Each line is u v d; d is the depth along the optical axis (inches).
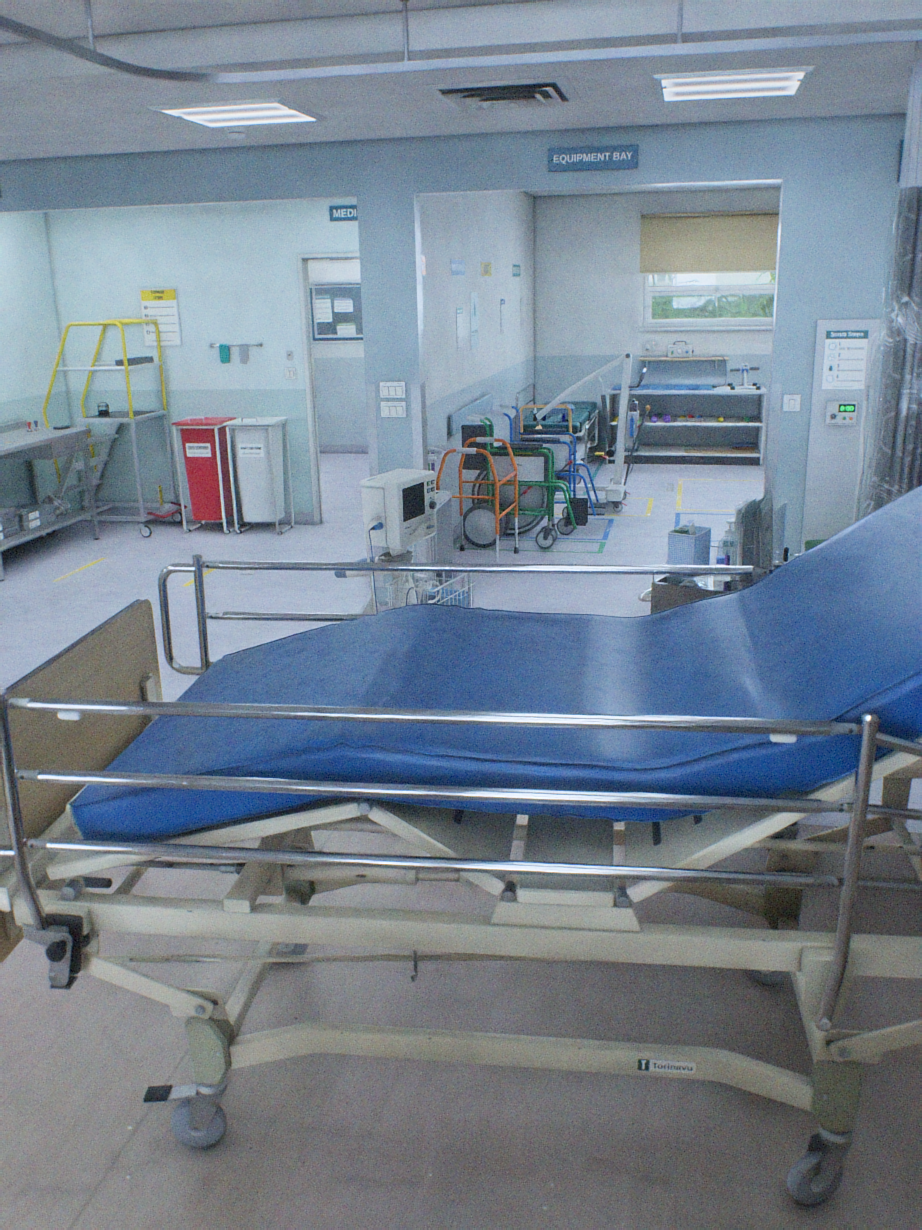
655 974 115.17
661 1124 94.51
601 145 212.48
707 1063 83.62
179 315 327.04
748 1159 90.45
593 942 78.08
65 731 96.39
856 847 70.16
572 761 74.23
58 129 196.60
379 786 73.59
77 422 344.86
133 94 164.11
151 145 221.68
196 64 144.85
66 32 143.63
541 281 442.65
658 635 98.57
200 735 86.03
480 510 300.49
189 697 99.37
